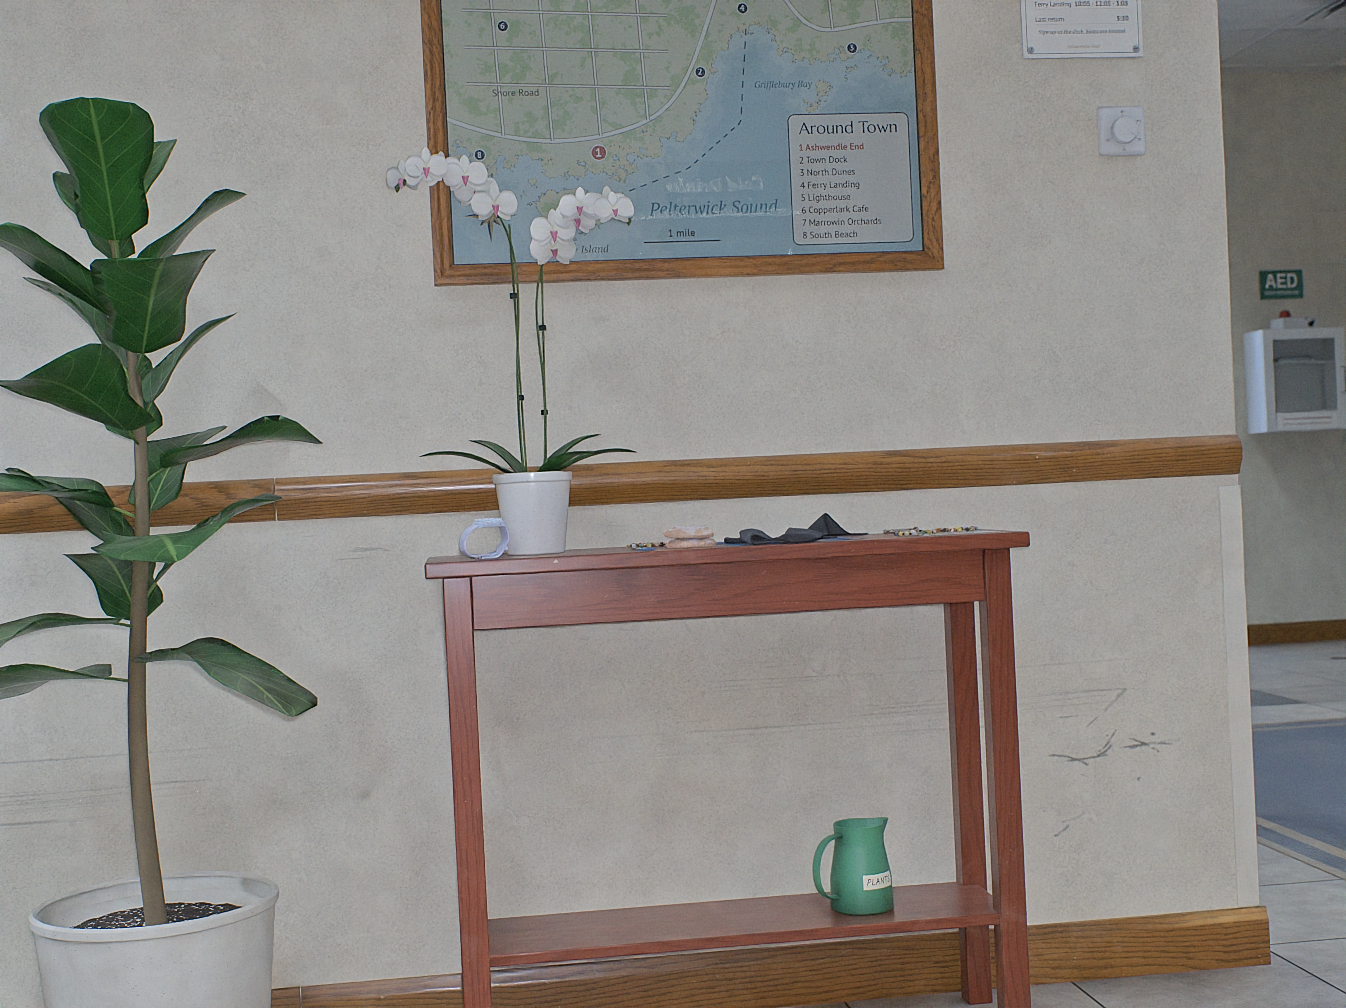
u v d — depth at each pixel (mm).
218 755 2679
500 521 2490
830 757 2808
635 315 2761
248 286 2681
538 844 2746
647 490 2749
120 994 2201
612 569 2482
